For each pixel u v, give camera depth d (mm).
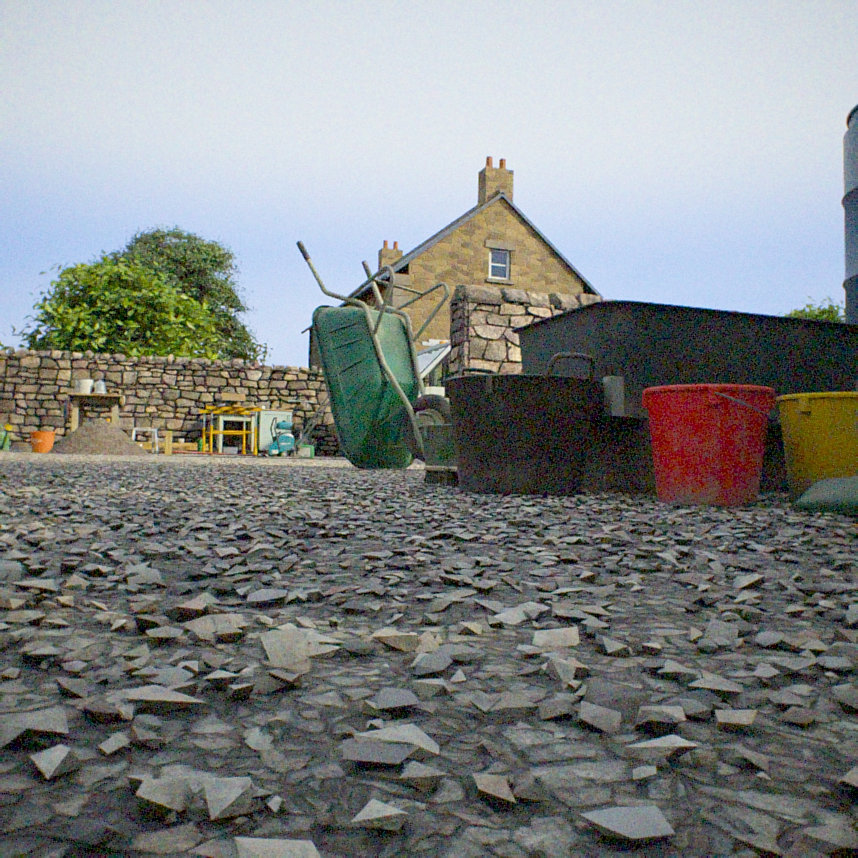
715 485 1608
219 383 14493
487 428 1899
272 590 524
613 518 1231
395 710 304
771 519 1267
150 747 254
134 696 288
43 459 5238
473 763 252
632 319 2031
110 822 205
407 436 4408
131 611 479
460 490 2030
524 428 1870
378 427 4433
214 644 405
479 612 485
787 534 1006
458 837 204
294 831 204
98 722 278
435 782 232
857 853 193
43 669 345
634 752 257
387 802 223
